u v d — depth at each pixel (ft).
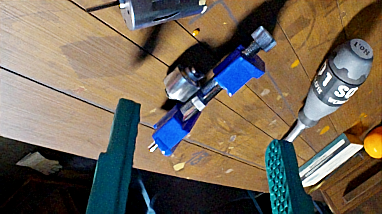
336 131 1.473
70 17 0.425
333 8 0.678
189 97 0.603
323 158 1.584
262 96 0.854
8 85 0.462
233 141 1.001
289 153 0.563
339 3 0.673
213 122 0.846
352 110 1.329
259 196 11.642
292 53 0.751
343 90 0.769
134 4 0.366
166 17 0.405
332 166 1.717
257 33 0.570
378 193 3.612
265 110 0.929
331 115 1.244
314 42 0.756
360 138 1.861
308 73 0.869
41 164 5.434
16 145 4.918
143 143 0.775
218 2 0.526
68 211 6.026
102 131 0.665
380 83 1.233
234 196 6.307
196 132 0.849
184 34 0.551
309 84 0.926
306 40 0.733
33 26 0.407
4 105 0.487
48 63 0.468
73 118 0.592
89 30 0.457
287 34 0.682
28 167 5.519
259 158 1.245
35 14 0.395
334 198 2.566
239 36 0.619
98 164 0.416
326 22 0.710
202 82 0.686
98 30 0.465
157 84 0.626
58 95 0.529
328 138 1.493
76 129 0.621
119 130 0.468
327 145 1.580
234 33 0.606
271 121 1.012
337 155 1.548
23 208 6.193
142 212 8.041
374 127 1.823
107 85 0.566
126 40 0.505
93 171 6.637
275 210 0.524
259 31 0.568
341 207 2.516
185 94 0.587
